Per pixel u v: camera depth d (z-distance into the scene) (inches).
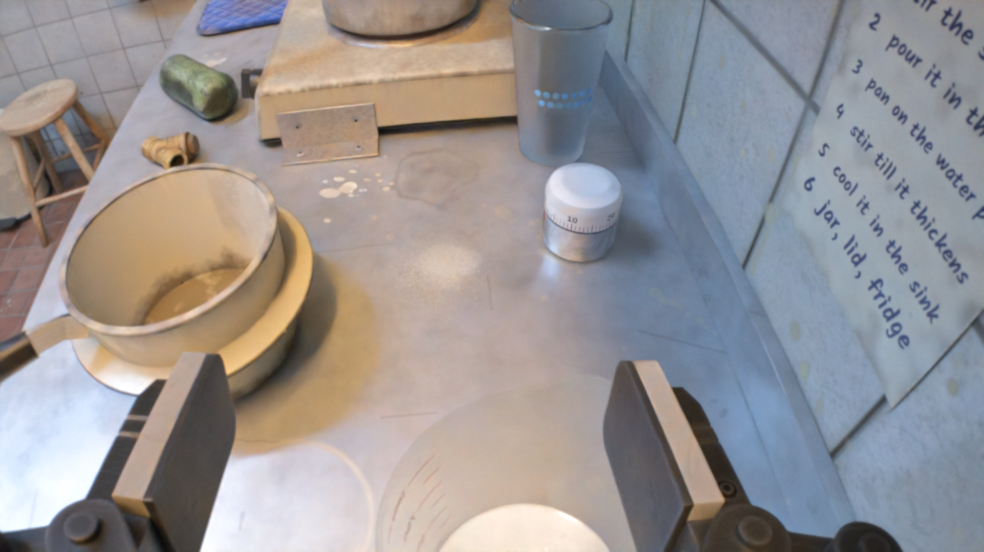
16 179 70.29
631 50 23.62
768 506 13.60
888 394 10.30
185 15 68.03
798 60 12.45
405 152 23.46
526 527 12.19
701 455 3.52
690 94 18.68
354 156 23.18
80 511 2.66
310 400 16.05
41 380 16.30
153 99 27.41
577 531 12.09
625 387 4.30
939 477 8.83
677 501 3.27
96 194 22.46
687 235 18.99
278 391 16.24
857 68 10.33
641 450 3.91
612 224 18.43
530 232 20.30
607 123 24.66
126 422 3.60
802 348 13.62
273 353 15.99
